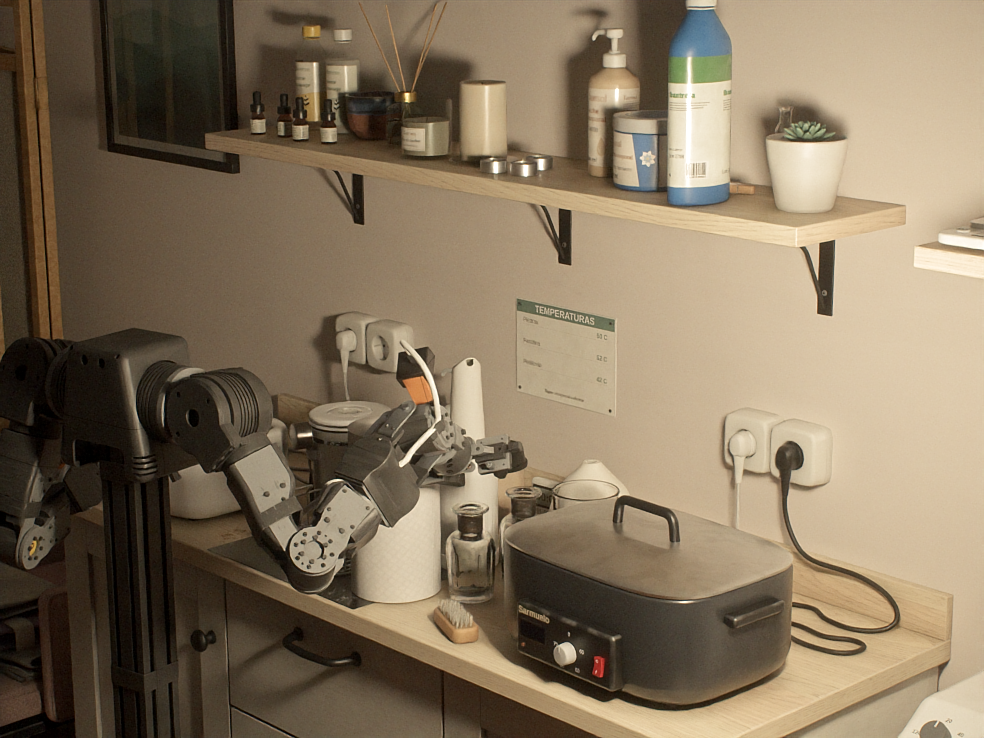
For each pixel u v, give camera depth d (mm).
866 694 2456
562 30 2890
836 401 2640
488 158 2813
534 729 2483
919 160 2479
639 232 2848
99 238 3910
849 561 2672
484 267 3102
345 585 2765
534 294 3030
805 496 2708
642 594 2311
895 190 2513
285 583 2779
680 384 2841
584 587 2376
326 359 3441
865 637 2574
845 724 2454
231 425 2386
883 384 2579
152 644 2584
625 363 2914
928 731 2274
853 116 2541
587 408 2985
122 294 3884
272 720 2910
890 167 2513
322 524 2357
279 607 2846
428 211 3176
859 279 2578
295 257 3455
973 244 2200
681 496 2878
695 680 2322
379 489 2397
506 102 2863
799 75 2592
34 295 3864
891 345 2559
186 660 3070
